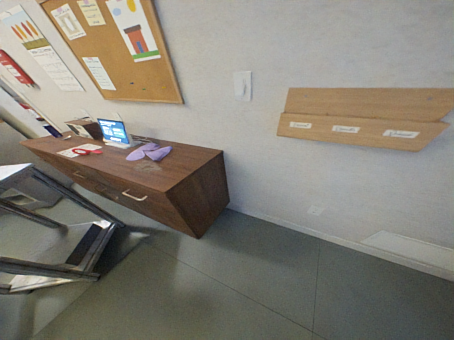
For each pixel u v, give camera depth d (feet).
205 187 2.661
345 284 2.829
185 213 2.378
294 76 1.527
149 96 2.478
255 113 1.989
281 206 3.355
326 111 1.619
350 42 1.214
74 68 2.773
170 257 3.333
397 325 2.358
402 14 1.030
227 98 1.993
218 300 2.675
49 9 2.047
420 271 2.980
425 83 1.213
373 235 2.795
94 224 3.364
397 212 2.229
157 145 2.960
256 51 1.503
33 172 2.281
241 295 2.728
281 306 2.585
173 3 1.489
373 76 1.302
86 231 3.158
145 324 2.439
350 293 2.713
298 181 2.581
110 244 3.630
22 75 3.531
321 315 2.477
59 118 4.783
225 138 2.533
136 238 3.748
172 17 1.578
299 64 1.443
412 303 2.576
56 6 1.974
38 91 4.012
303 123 1.656
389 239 2.714
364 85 1.367
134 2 1.581
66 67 2.814
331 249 3.394
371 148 1.731
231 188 3.659
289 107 1.741
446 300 2.598
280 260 3.222
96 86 2.816
